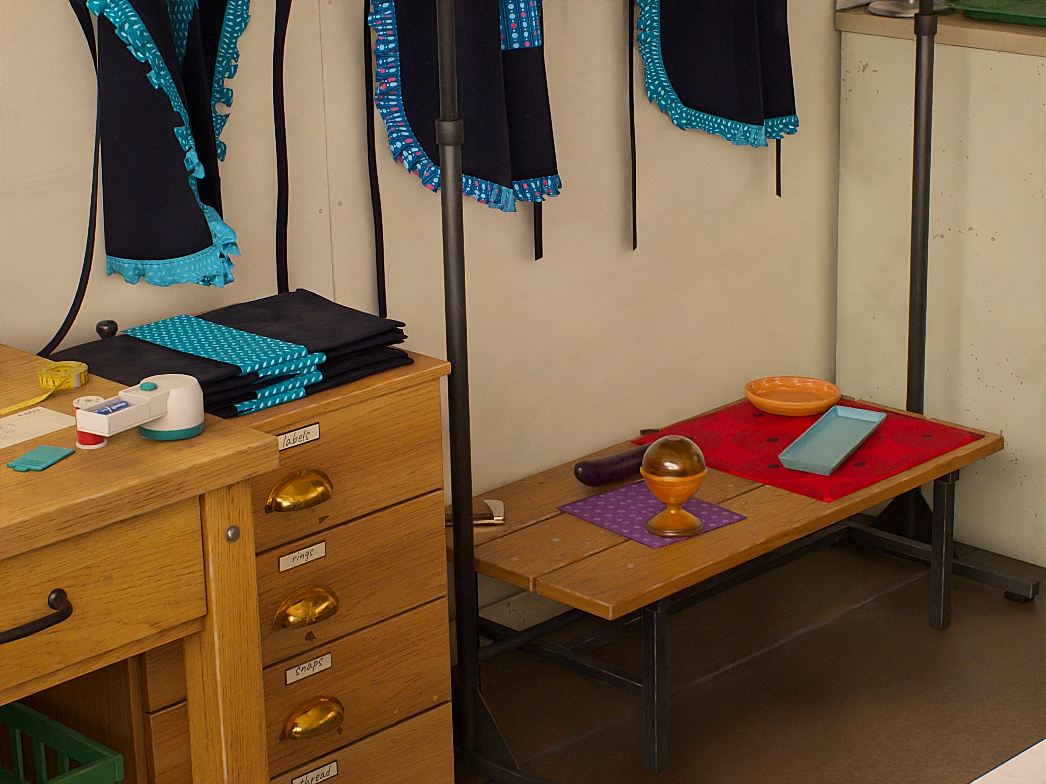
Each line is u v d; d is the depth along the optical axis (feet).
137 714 9.202
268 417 9.304
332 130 11.159
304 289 10.286
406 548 9.977
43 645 7.486
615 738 11.615
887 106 13.522
